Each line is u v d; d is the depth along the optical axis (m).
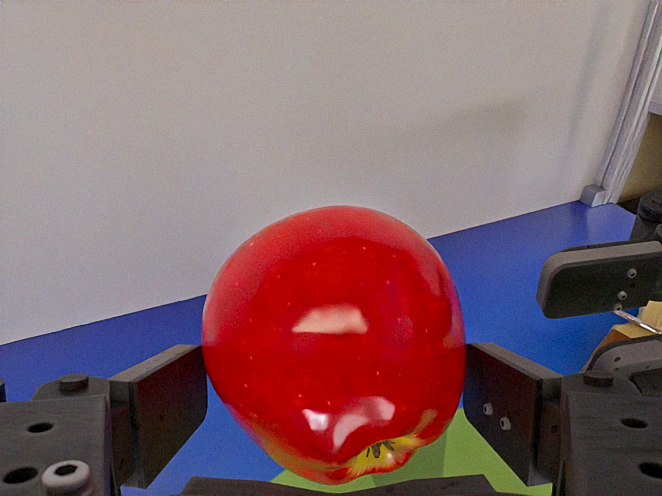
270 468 0.227
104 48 0.220
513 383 0.068
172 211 0.309
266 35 0.257
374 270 0.073
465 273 0.393
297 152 0.323
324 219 0.083
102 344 0.315
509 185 0.453
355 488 0.215
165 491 0.211
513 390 0.068
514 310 0.342
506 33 0.326
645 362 0.064
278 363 0.067
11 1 0.180
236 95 0.275
